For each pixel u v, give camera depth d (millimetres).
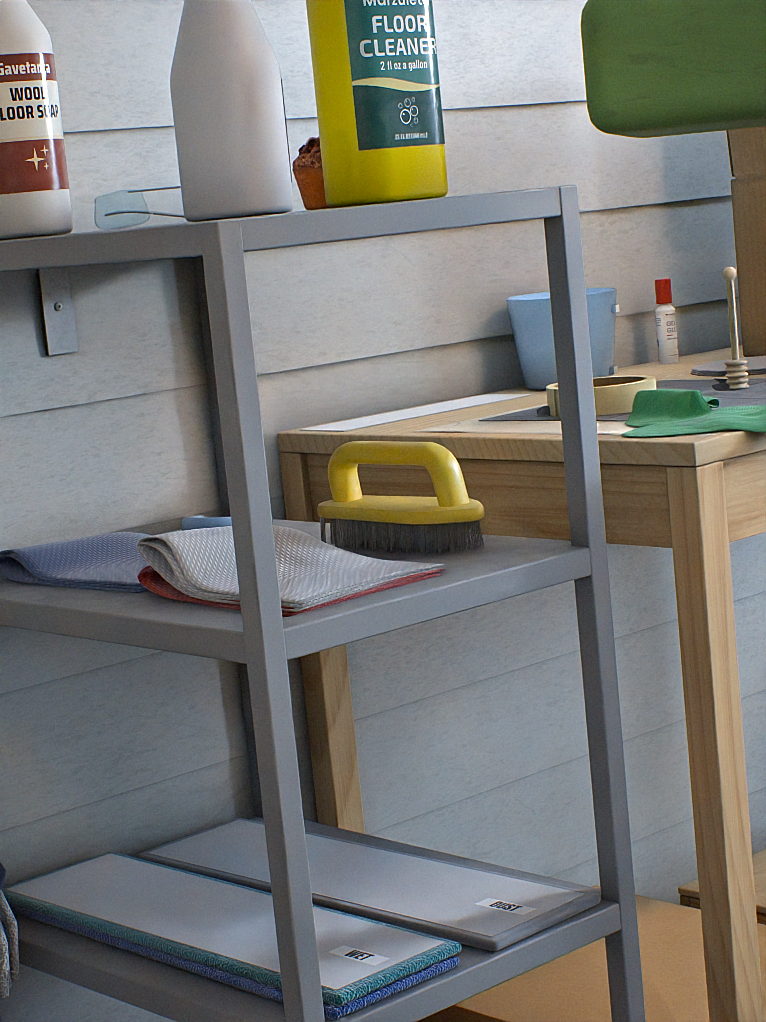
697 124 1207
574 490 1595
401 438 1835
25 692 1797
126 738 1868
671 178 2327
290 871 1408
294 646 1403
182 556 1535
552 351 2083
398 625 1466
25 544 1787
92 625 1531
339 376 2018
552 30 2192
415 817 2111
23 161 1609
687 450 1600
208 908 1661
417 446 1638
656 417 1745
